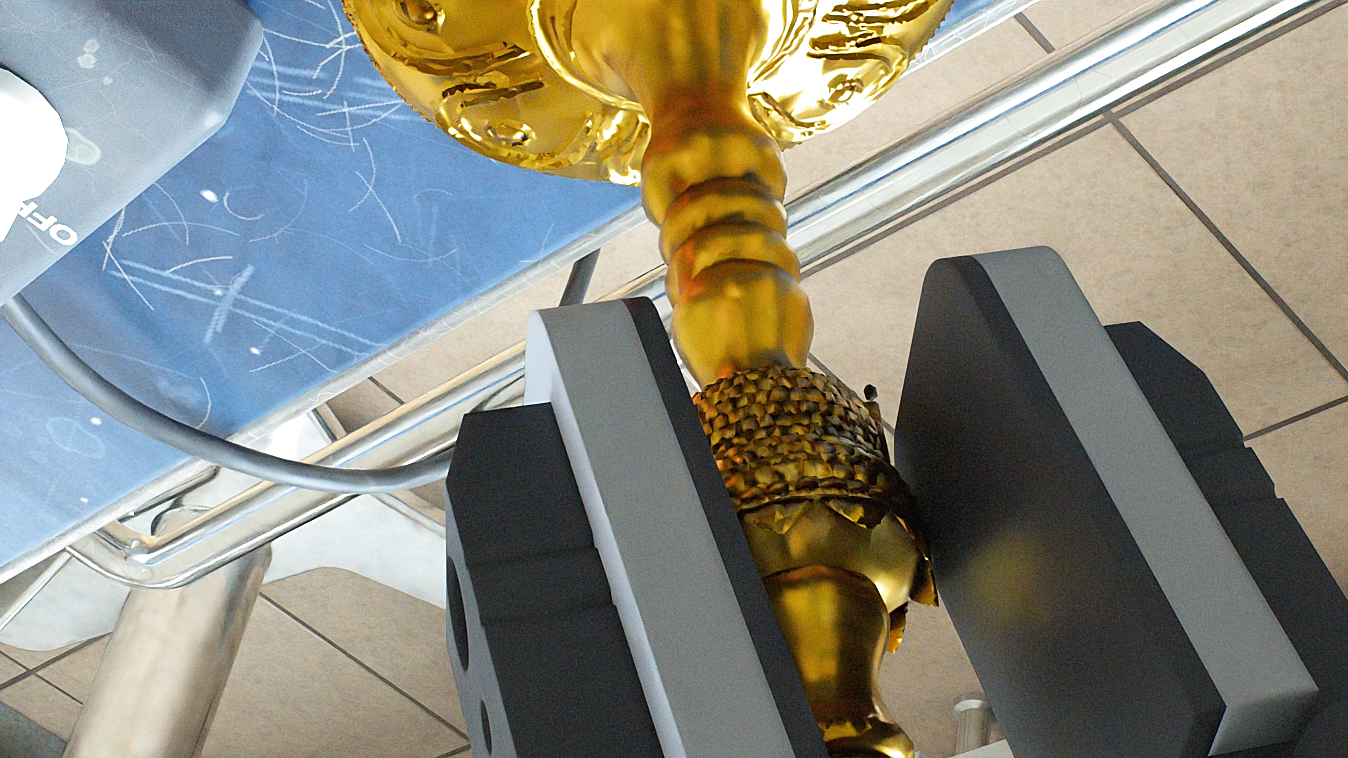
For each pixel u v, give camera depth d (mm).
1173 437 126
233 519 600
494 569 115
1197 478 124
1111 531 115
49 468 520
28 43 376
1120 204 1420
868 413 143
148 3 381
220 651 1593
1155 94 1353
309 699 2016
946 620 1776
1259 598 112
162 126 385
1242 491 124
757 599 110
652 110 165
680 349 151
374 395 1681
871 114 1398
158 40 379
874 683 132
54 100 385
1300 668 109
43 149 384
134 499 589
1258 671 109
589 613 114
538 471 121
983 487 130
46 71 380
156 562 621
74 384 472
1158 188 1405
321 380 481
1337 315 1462
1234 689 108
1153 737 112
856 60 184
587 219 431
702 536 113
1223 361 1510
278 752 2094
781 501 132
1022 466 124
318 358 475
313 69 413
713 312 148
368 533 1638
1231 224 1418
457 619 125
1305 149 1363
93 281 468
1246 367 1511
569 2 170
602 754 107
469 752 2040
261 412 492
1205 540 115
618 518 113
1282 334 1483
